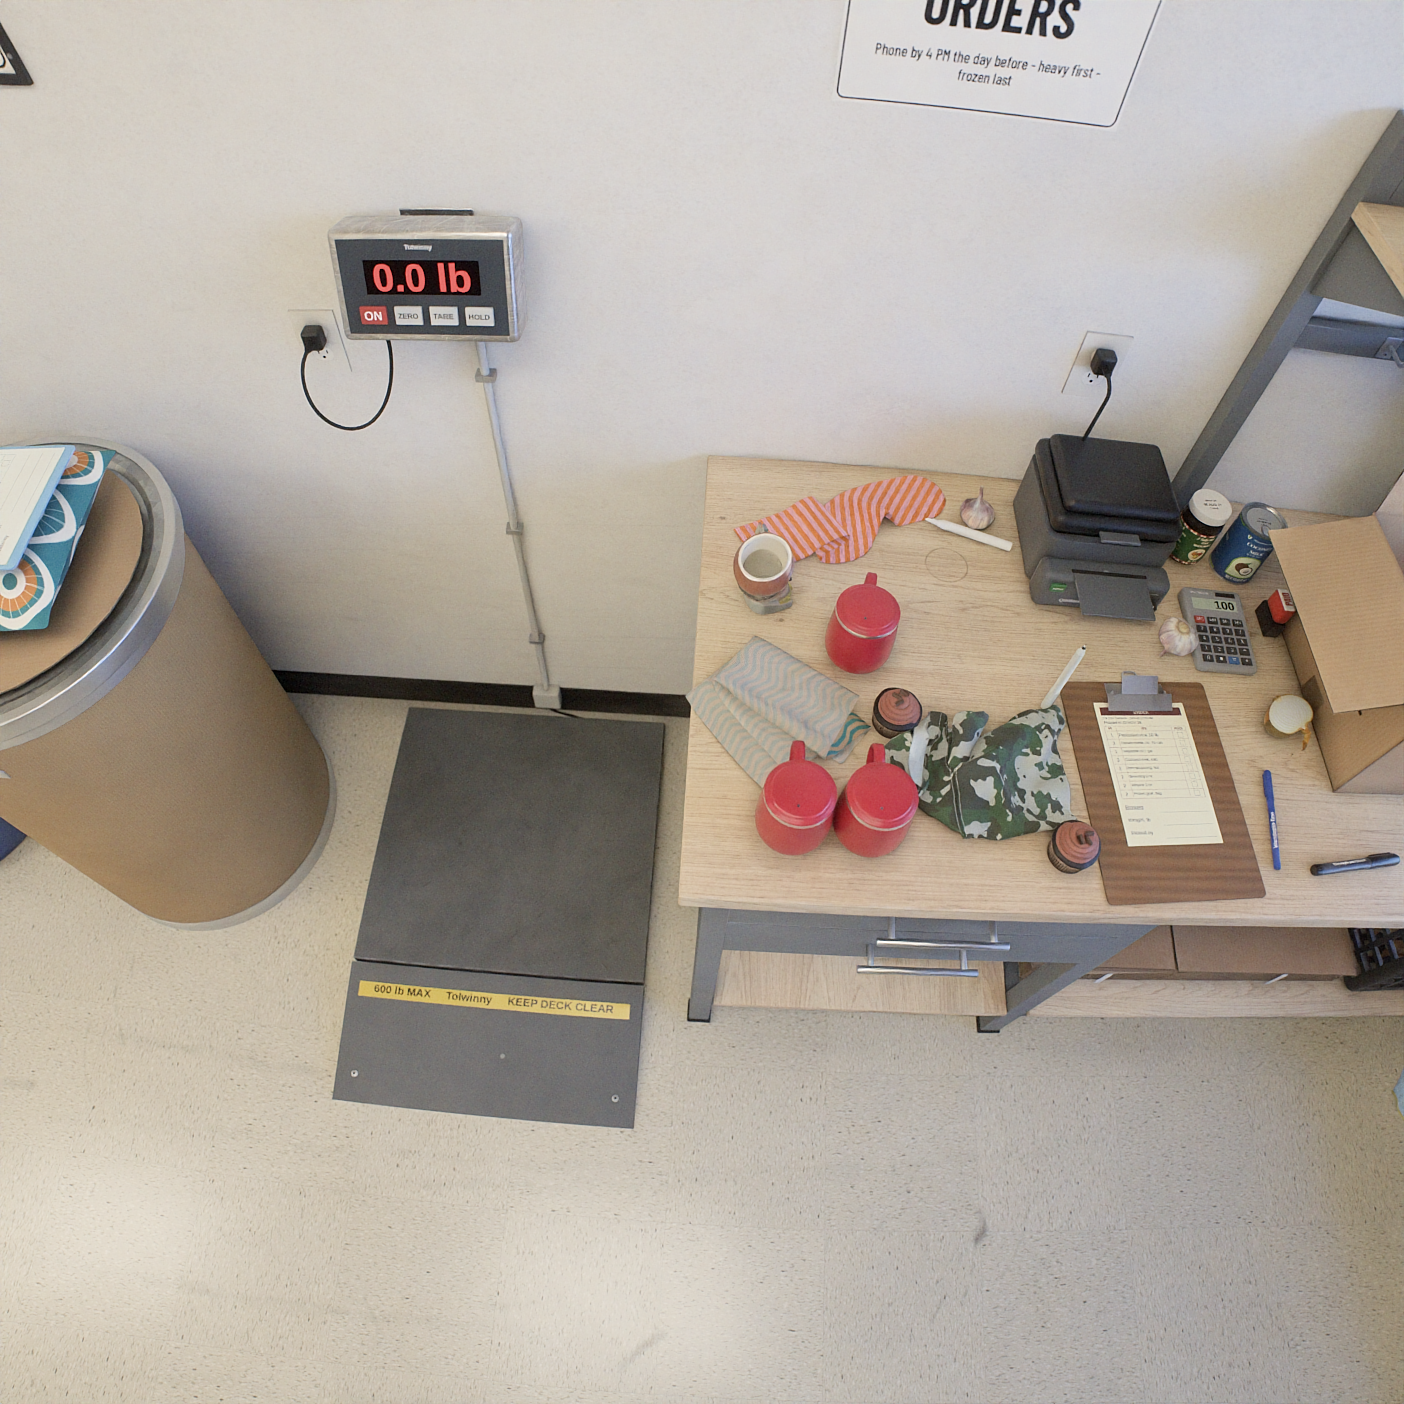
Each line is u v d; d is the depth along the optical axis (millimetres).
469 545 1717
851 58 938
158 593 1274
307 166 1073
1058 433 1395
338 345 1314
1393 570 1079
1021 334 1243
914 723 1191
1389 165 937
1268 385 1271
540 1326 1555
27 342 1313
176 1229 1603
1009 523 1426
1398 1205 1672
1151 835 1154
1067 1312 1579
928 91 963
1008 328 1237
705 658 1278
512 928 1901
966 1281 1609
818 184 1076
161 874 1643
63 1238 1581
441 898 1928
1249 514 1313
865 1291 1600
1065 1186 1698
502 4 906
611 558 1731
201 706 1463
